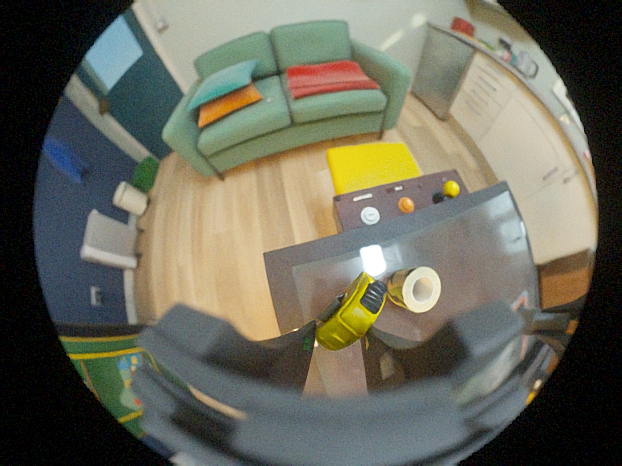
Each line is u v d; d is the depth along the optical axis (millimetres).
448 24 419
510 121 433
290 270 215
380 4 440
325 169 1023
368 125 867
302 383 67
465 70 550
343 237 224
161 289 837
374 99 669
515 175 548
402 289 145
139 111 712
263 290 808
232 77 527
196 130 685
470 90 638
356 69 728
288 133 814
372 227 224
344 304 94
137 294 825
